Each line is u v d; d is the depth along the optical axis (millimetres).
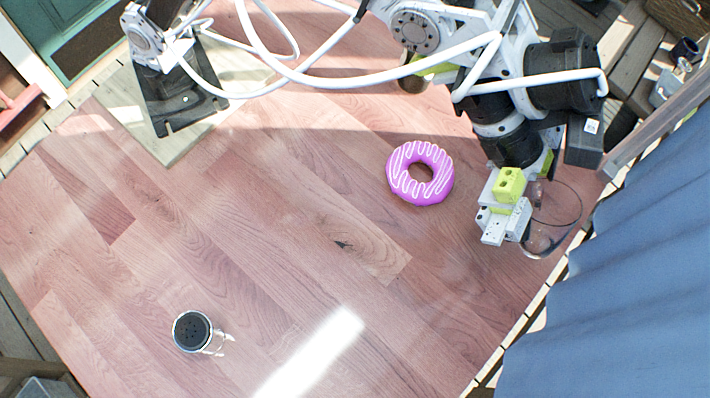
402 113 648
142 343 558
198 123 631
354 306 568
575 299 481
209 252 591
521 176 368
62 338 559
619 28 1118
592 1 1717
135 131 631
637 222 414
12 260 593
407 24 283
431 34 280
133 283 580
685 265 288
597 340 335
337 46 687
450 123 643
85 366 549
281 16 711
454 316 562
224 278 581
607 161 596
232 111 647
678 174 396
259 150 633
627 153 566
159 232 600
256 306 570
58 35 1362
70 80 1571
